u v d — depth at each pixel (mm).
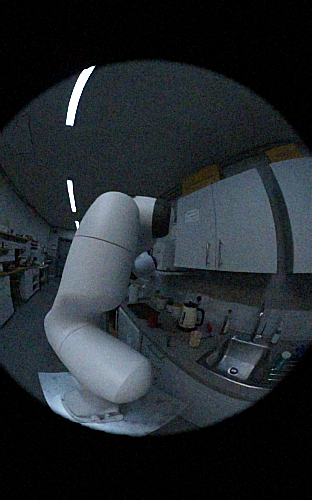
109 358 91
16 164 563
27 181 1073
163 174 1333
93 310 130
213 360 438
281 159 211
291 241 274
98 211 151
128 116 520
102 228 142
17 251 1356
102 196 169
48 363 492
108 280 134
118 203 163
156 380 513
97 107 365
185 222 950
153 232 259
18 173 764
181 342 588
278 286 425
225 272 858
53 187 1505
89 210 160
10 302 827
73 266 125
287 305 308
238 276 745
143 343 775
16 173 733
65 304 120
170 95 284
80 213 2932
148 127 649
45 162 853
